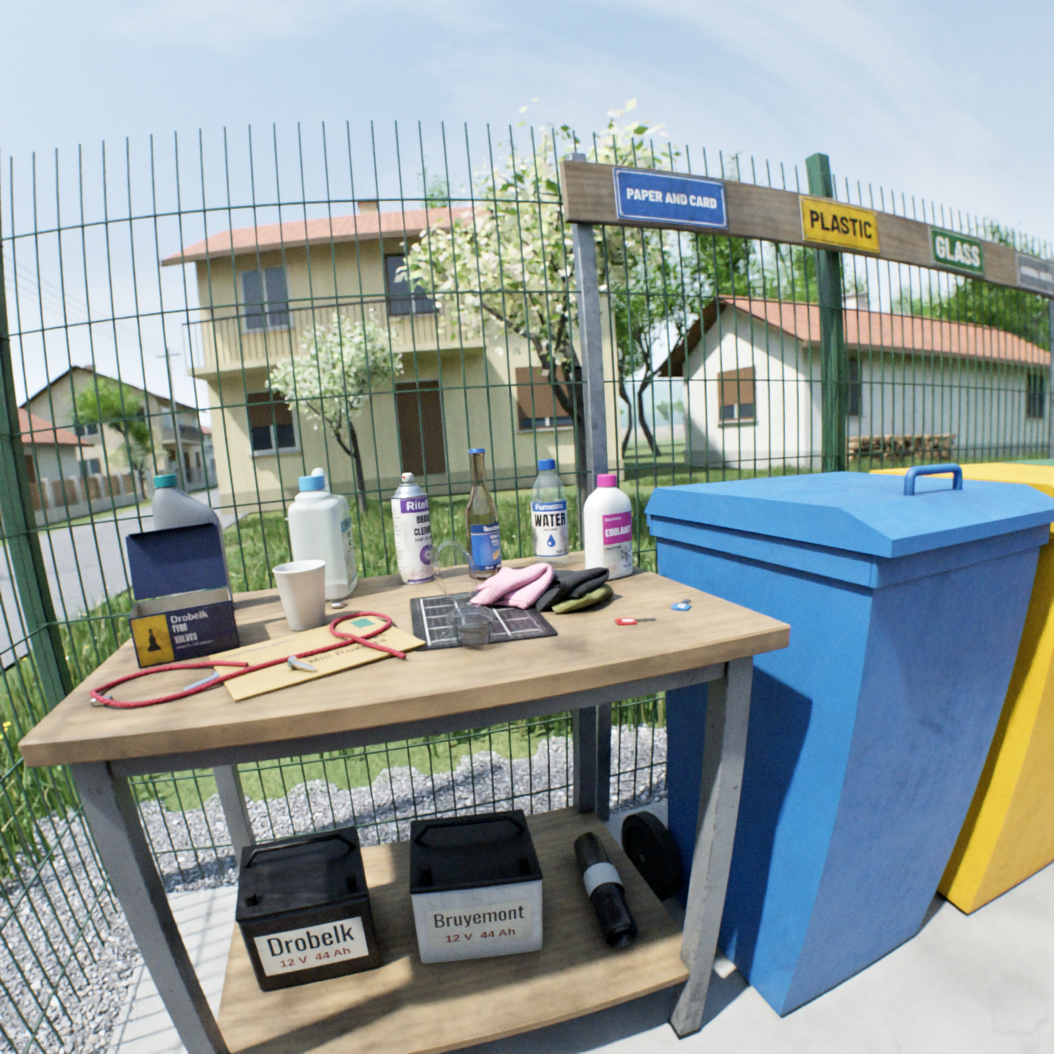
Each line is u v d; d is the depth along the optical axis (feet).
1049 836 2.844
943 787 2.388
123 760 1.713
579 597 2.427
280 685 1.850
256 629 2.565
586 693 2.004
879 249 4.052
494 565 3.141
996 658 2.260
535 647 2.058
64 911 3.769
